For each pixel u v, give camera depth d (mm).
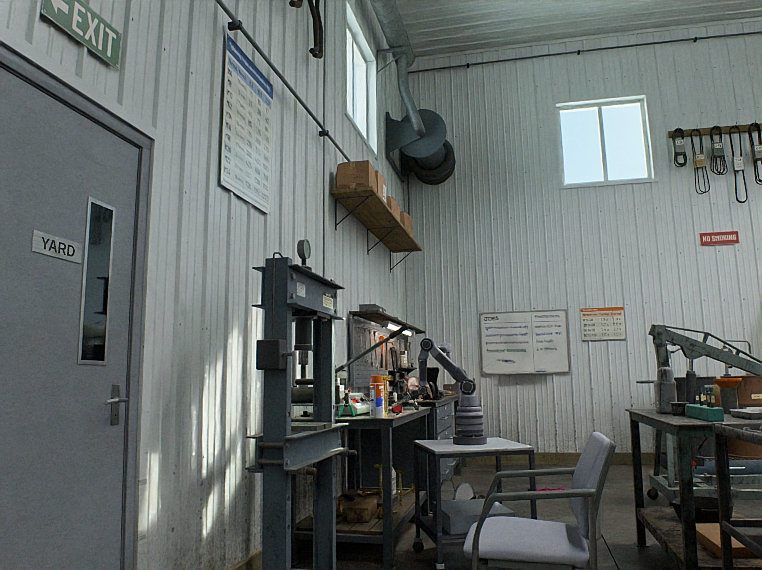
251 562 3092
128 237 2293
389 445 3379
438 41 8005
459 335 7675
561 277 7484
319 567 3079
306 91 4392
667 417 2991
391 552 3285
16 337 1739
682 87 7480
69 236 1979
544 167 7745
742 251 7021
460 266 7809
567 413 7218
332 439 3085
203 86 2897
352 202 5038
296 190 4055
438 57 8307
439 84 8266
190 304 2701
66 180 1975
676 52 7563
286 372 2564
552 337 7372
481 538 2202
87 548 1970
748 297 6928
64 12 1946
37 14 1831
